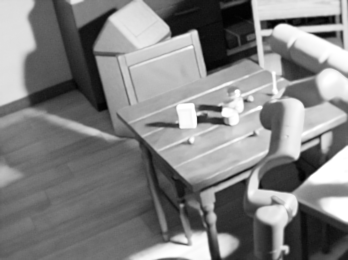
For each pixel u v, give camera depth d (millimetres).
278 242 1488
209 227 2178
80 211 3216
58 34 4366
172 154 2171
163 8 4017
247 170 2157
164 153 2186
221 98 2484
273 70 3251
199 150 2164
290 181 3135
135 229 3007
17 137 4089
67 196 3361
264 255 1502
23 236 3097
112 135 3886
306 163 2927
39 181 3547
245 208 1554
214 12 4213
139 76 2795
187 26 4160
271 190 3097
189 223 2758
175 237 2902
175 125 2352
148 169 2642
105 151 3725
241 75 2642
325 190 1957
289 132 1549
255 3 3004
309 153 2877
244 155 2087
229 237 2834
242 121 2292
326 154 2320
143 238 2935
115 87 3622
